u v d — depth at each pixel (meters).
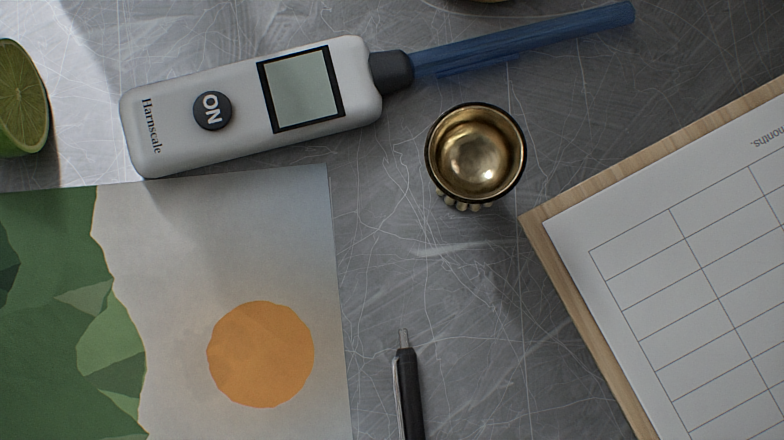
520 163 0.988
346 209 1.052
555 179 1.054
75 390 1.041
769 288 1.043
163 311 1.046
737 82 1.060
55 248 1.049
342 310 1.047
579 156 1.055
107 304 1.046
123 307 1.046
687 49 1.062
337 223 1.051
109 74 1.060
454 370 1.043
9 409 1.040
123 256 1.049
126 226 1.050
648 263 1.044
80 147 1.055
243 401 1.041
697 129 1.053
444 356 1.044
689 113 1.058
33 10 1.063
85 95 1.058
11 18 1.063
